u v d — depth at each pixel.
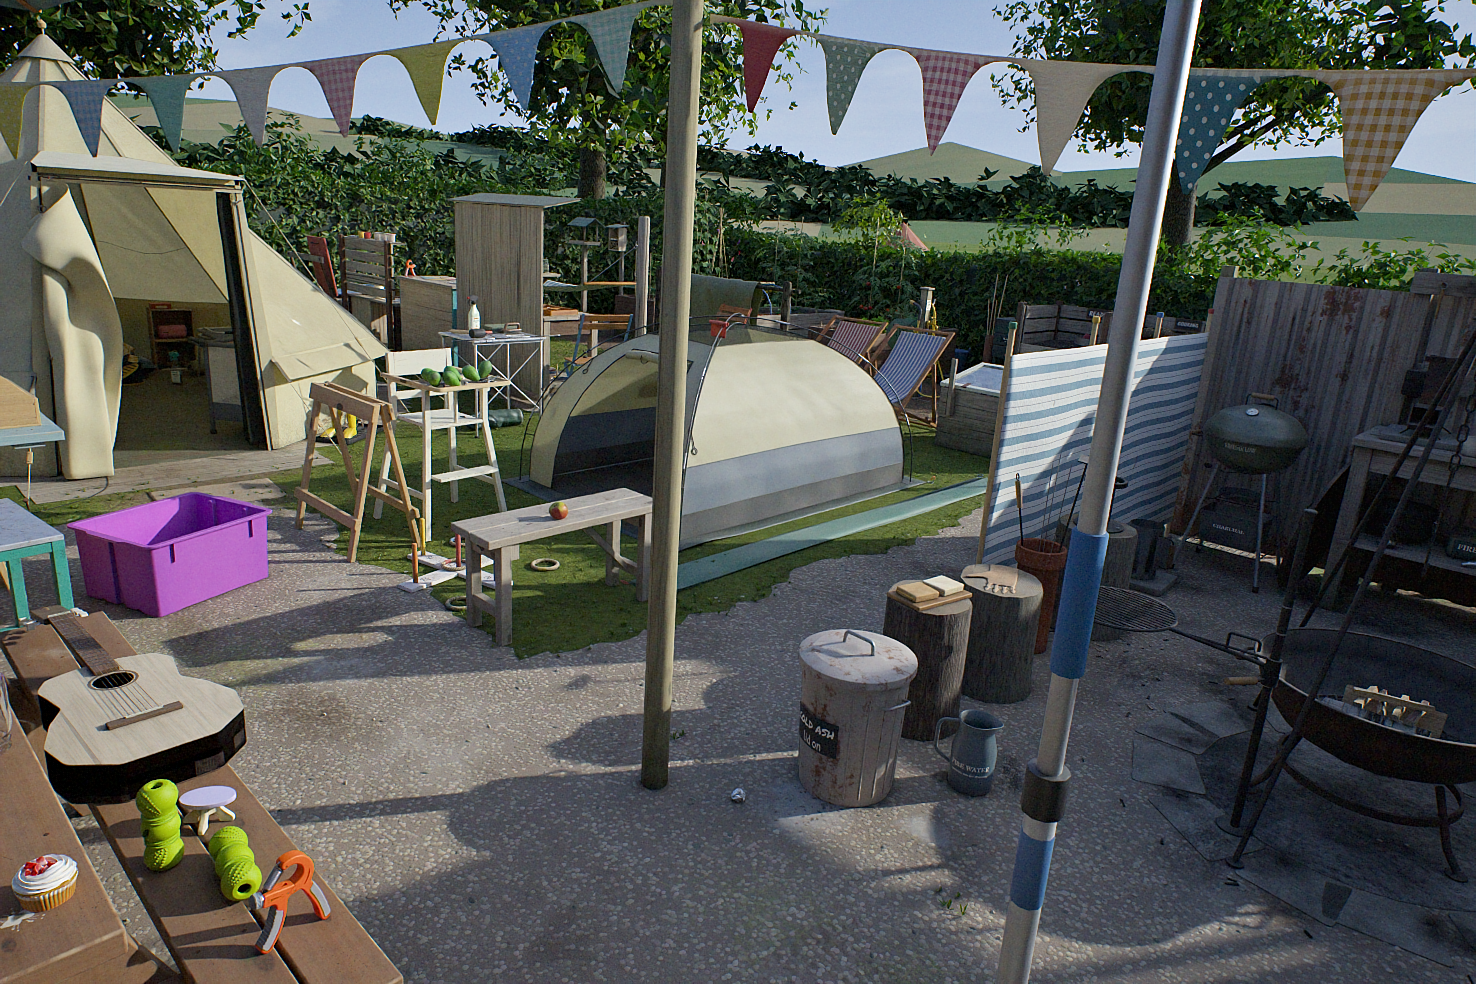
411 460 5.996
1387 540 2.486
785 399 5.418
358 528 4.257
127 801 1.846
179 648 3.382
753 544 4.837
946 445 7.336
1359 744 2.544
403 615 3.769
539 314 7.371
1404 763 2.504
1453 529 4.279
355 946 1.531
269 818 1.828
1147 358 4.536
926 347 7.742
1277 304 4.938
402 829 2.494
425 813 2.565
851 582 4.433
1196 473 5.373
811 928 2.240
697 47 2.204
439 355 4.861
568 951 2.122
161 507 4.007
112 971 1.428
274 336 6.069
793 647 3.715
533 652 3.529
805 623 3.945
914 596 3.024
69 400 5.021
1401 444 4.174
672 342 2.380
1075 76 1.668
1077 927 2.301
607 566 4.190
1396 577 4.750
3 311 5.183
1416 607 4.595
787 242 13.526
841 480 5.753
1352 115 1.402
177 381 7.731
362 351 6.805
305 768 2.729
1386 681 3.018
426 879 2.317
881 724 2.641
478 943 2.128
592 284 9.672
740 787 2.777
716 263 14.227
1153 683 3.612
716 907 2.287
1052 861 2.539
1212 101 1.527
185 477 5.335
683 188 2.279
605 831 2.540
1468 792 2.999
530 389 7.625
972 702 3.373
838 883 2.399
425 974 2.033
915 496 5.939
